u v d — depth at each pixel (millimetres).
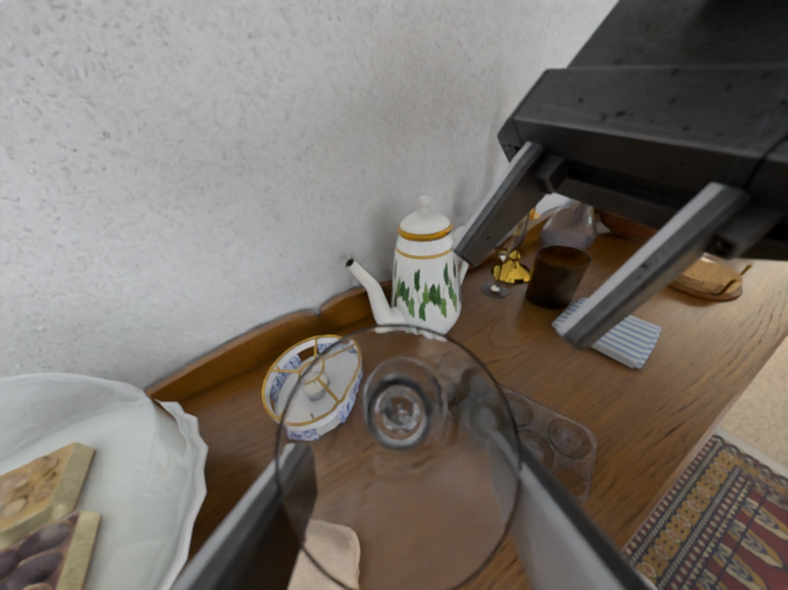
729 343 376
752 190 66
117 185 263
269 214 350
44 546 176
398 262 361
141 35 222
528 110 105
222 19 240
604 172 108
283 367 389
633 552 772
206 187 301
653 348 384
